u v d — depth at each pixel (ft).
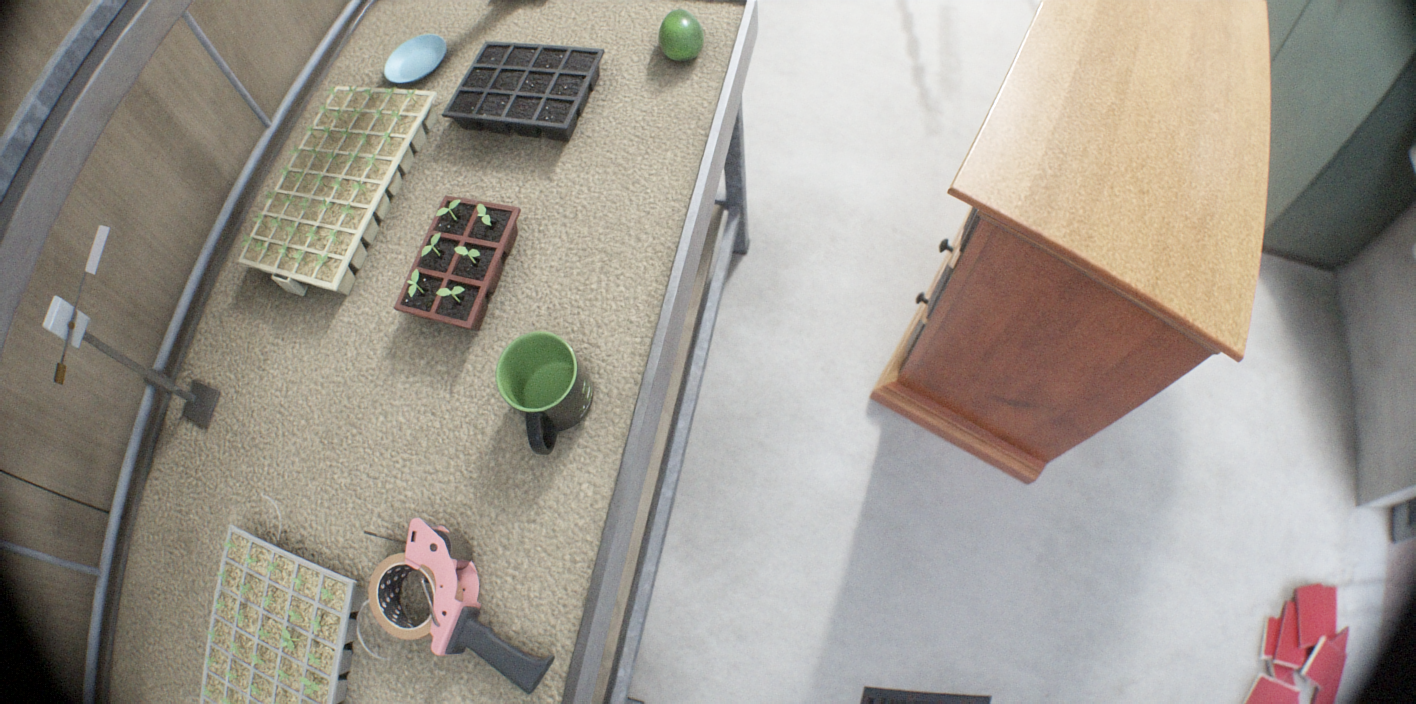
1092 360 3.205
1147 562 4.330
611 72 3.358
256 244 2.788
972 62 6.641
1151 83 2.847
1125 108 2.777
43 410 1.936
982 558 4.536
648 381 2.582
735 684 4.281
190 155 2.795
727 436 5.116
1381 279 4.308
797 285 5.630
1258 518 4.305
